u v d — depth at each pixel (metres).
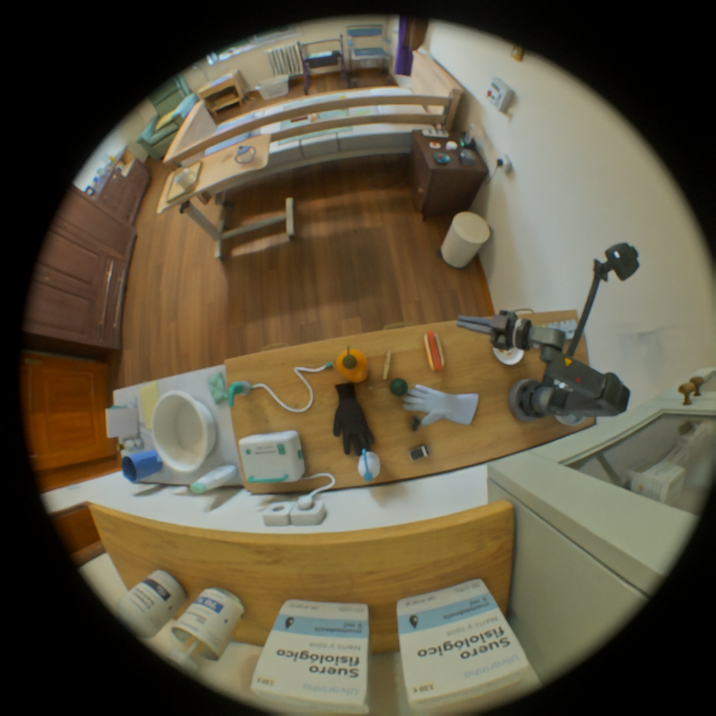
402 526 0.201
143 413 0.864
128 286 1.730
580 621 0.073
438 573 0.184
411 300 1.692
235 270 1.718
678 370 0.379
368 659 0.114
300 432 0.786
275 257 1.722
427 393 0.787
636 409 0.257
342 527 0.533
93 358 1.547
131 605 0.096
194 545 0.185
